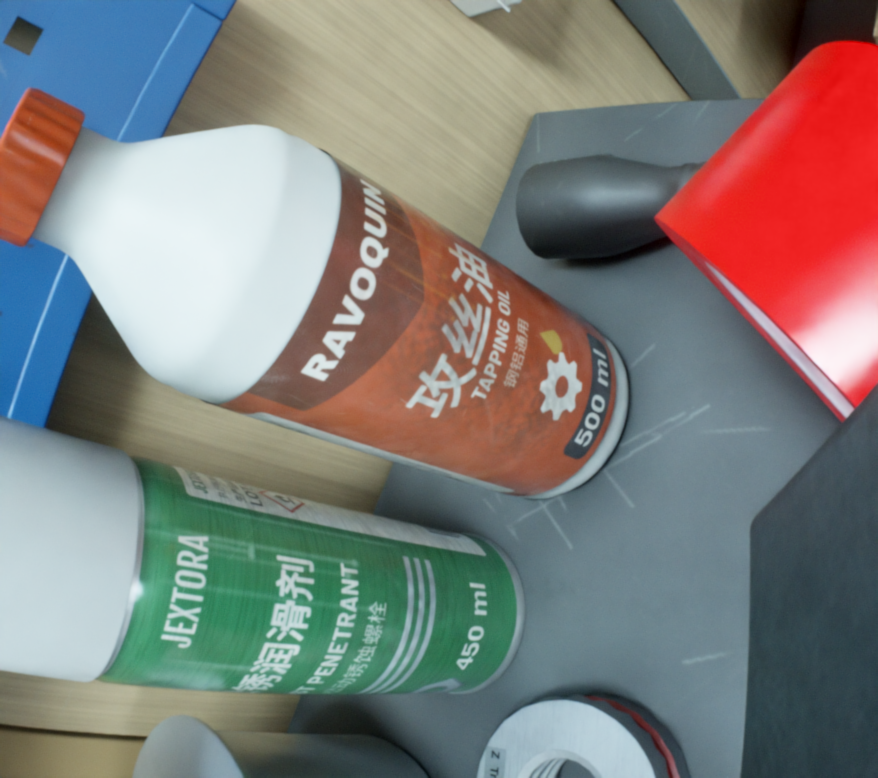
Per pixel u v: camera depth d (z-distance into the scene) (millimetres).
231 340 136
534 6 308
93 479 141
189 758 202
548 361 193
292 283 136
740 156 109
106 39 176
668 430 218
